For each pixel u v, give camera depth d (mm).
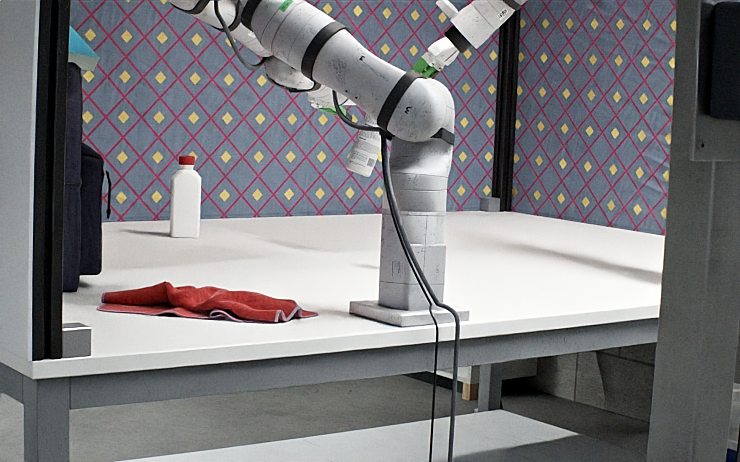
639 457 3327
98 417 4422
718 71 1257
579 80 3526
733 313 1340
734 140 1302
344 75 1991
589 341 2192
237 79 3254
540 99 3645
